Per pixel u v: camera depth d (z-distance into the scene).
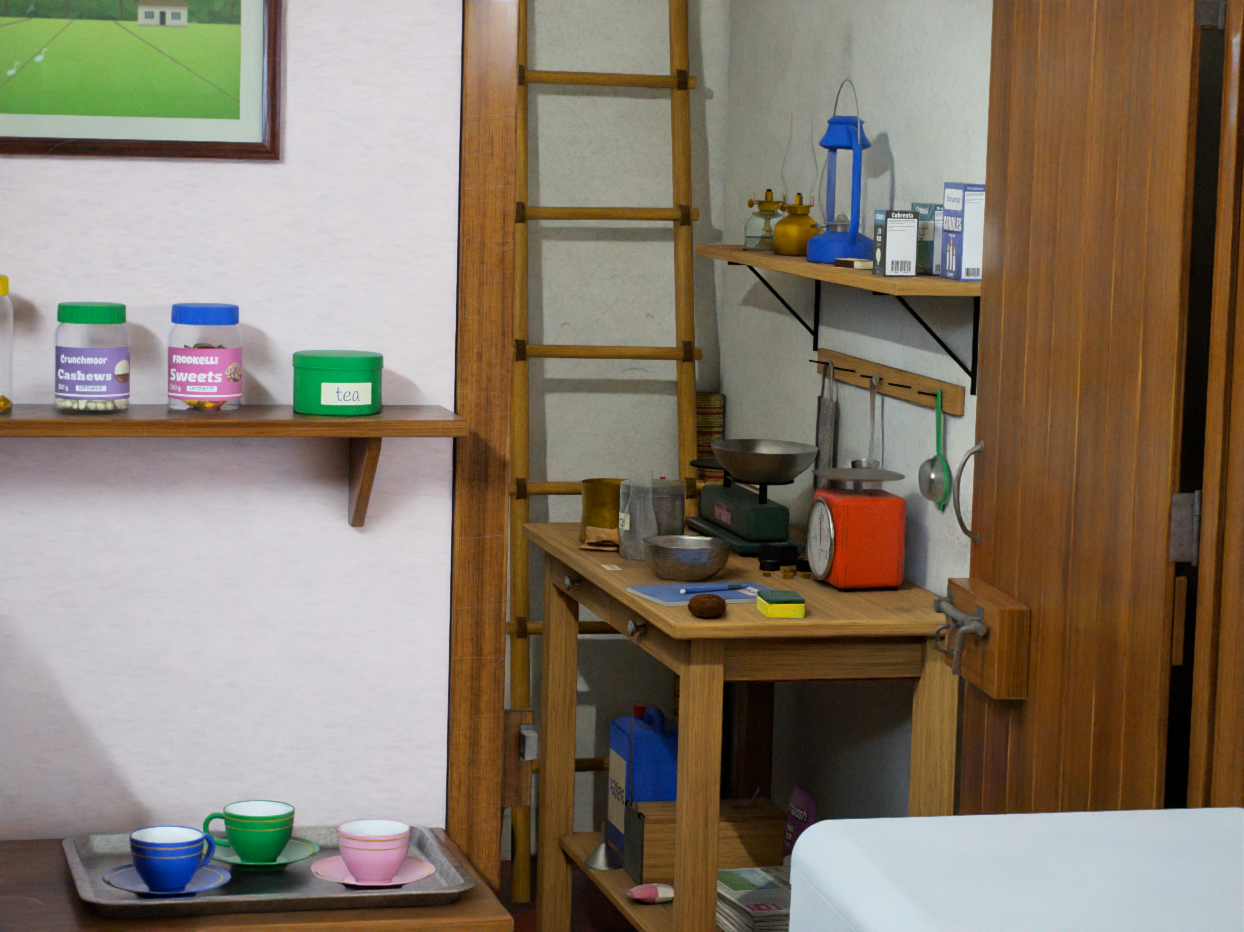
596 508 5.861
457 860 3.386
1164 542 4.018
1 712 3.512
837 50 5.964
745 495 5.932
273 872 3.397
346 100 3.520
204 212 3.498
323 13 3.502
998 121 4.817
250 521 3.554
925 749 5.165
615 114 6.683
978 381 4.920
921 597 5.329
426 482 3.597
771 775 6.411
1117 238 4.223
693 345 6.528
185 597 3.546
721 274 6.784
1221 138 3.945
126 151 3.451
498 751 3.648
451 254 3.570
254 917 3.211
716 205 6.762
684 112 6.541
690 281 6.529
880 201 5.714
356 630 3.598
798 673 5.116
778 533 5.778
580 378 6.737
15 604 3.501
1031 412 4.625
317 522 3.572
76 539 3.509
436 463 3.597
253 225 3.513
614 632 6.452
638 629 5.337
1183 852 3.242
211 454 3.533
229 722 3.577
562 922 6.165
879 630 5.076
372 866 3.307
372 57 3.521
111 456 3.506
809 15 6.141
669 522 5.660
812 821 5.640
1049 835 3.282
